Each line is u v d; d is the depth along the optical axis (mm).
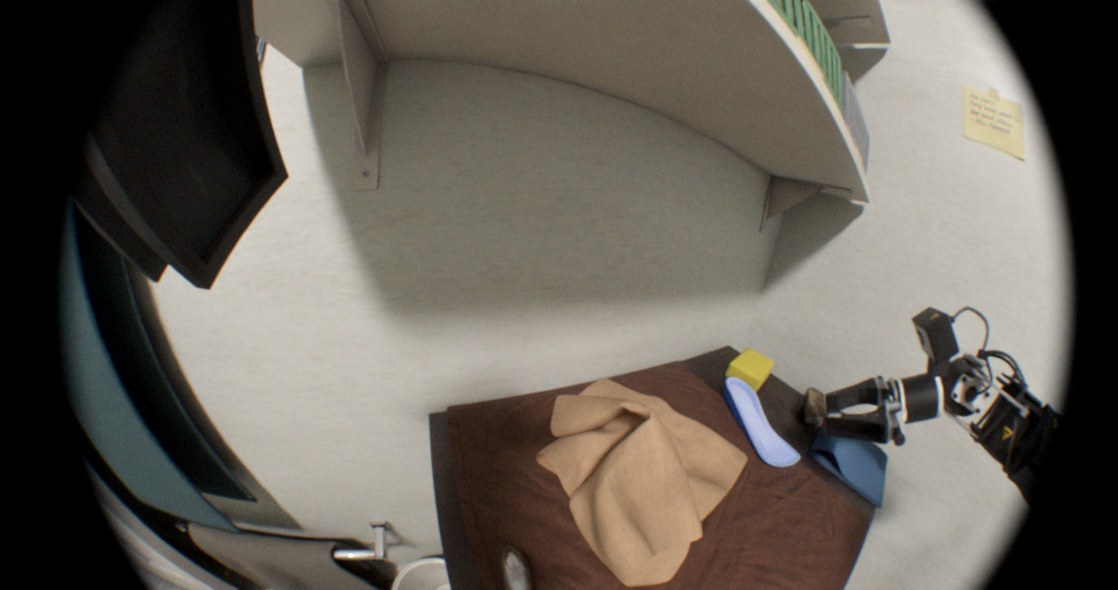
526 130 233
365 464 294
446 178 222
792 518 168
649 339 427
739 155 362
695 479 223
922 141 160
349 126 163
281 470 229
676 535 156
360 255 212
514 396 346
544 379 366
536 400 344
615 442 256
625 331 395
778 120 184
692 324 467
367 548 372
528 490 220
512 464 246
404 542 407
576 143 258
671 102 230
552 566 152
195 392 133
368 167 183
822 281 416
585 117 249
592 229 306
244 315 163
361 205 196
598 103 248
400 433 301
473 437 271
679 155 315
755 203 425
